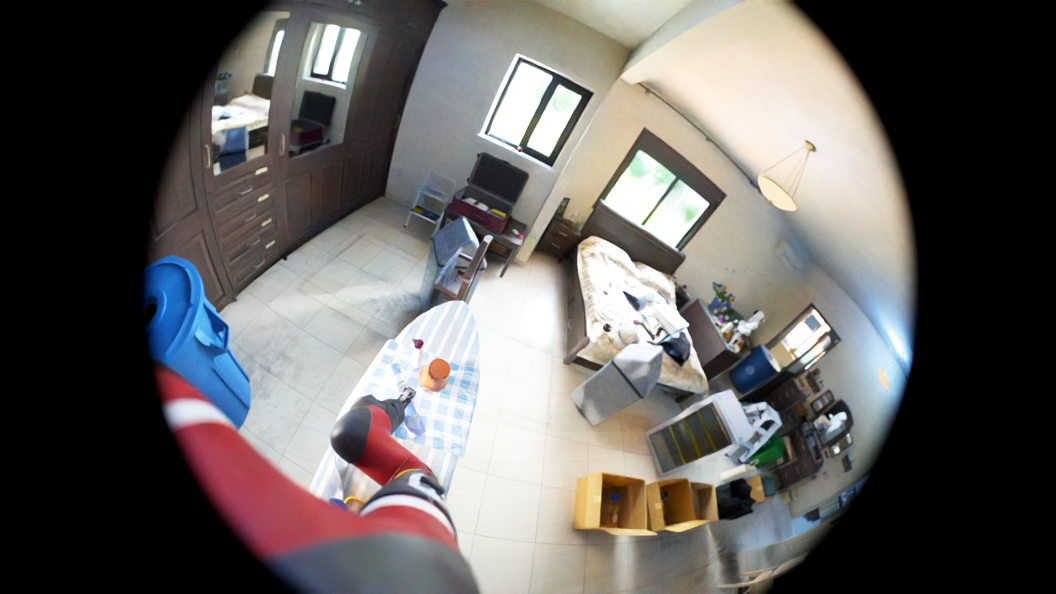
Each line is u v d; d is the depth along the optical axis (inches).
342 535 2.04
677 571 43.72
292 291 60.75
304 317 58.23
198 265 29.27
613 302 104.99
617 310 102.15
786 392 116.34
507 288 111.97
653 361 64.11
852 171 29.14
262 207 46.73
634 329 87.09
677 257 148.66
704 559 47.80
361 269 81.05
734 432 56.14
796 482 79.44
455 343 38.96
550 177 107.40
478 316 92.59
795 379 122.25
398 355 32.59
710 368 118.77
